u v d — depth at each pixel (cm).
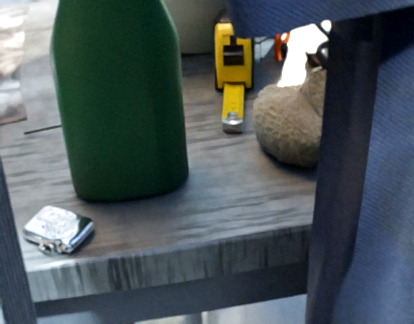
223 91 65.6
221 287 51.6
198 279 50.7
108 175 49.8
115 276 47.2
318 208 35.5
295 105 52.2
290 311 105.3
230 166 54.8
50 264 46.0
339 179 33.6
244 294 52.4
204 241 47.2
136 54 45.2
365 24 27.9
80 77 45.5
